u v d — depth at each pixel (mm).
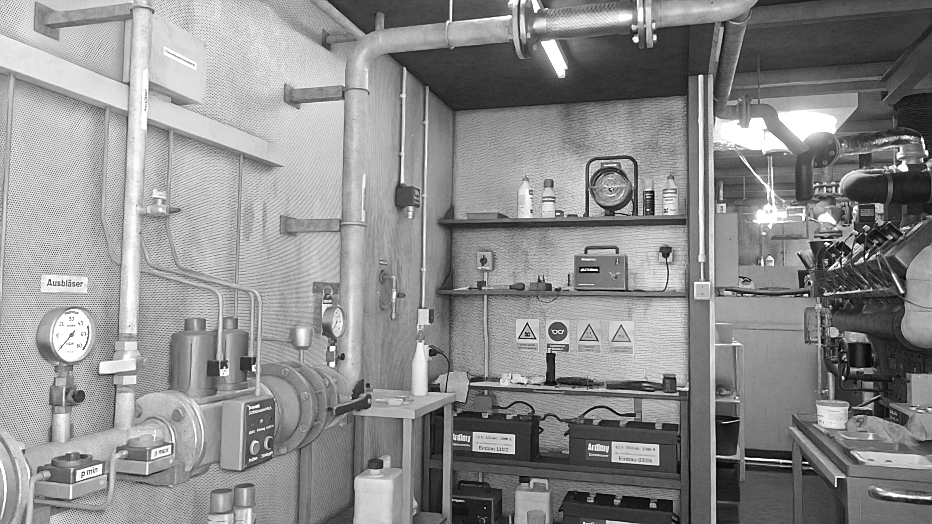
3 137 1372
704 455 3025
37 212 1444
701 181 3076
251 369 1618
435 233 3825
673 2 2021
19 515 1037
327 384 1999
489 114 4082
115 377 1337
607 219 3583
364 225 2286
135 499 1702
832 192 5466
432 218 3779
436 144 3847
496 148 4057
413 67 3387
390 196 3226
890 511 1492
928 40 3323
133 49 1378
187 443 1411
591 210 3877
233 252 2082
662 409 3704
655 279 3756
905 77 3538
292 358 2399
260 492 2212
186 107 1884
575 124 3934
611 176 3713
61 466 1078
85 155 1562
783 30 3508
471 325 4032
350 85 2298
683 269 3719
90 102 1560
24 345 1414
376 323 3070
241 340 1635
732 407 5810
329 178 2659
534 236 3960
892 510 1491
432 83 3630
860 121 5169
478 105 4022
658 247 3762
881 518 1496
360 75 2301
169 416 1428
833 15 3137
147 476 1402
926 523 1472
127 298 1346
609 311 3815
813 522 4090
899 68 3756
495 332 3989
